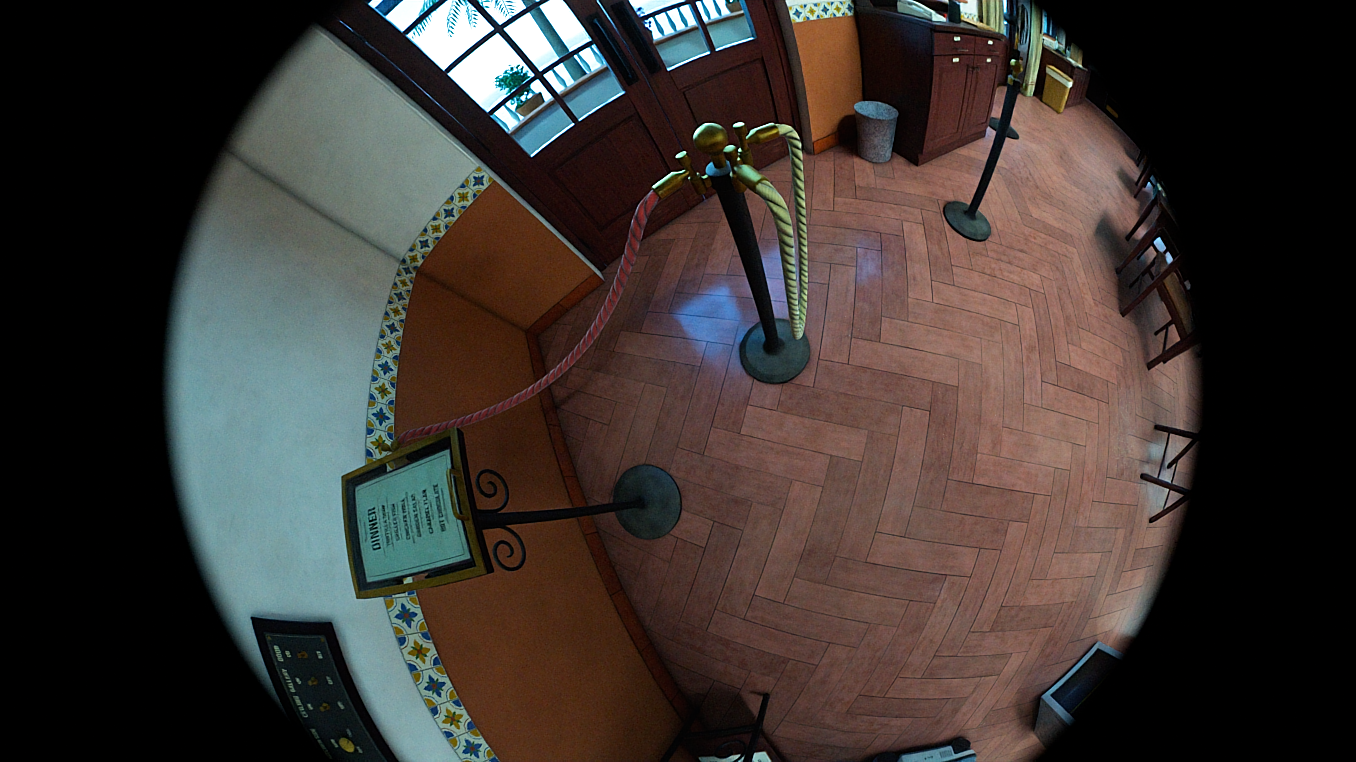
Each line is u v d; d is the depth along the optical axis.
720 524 1.117
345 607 0.254
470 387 1.098
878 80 0.907
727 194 0.477
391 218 0.776
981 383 0.856
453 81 0.530
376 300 0.764
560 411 1.578
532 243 1.302
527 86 0.719
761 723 0.613
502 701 0.411
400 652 0.301
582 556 1.117
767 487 1.096
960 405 0.879
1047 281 0.746
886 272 1.134
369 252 0.769
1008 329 0.834
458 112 0.655
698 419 1.279
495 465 1.010
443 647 0.412
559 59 0.672
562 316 1.794
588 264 1.610
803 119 1.275
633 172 1.306
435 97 0.541
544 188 1.165
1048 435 0.648
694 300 1.458
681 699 0.875
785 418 1.146
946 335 0.964
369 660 0.214
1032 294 0.789
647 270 1.634
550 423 1.479
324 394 0.462
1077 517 0.451
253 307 0.226
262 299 0.260
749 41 0.805
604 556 1.217
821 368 1.145
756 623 0.936
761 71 0.976
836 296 1.198
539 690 0.524
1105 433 0.443
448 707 0.281
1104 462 0.416
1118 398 0.409
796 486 1.057
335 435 0.460
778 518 1.045
